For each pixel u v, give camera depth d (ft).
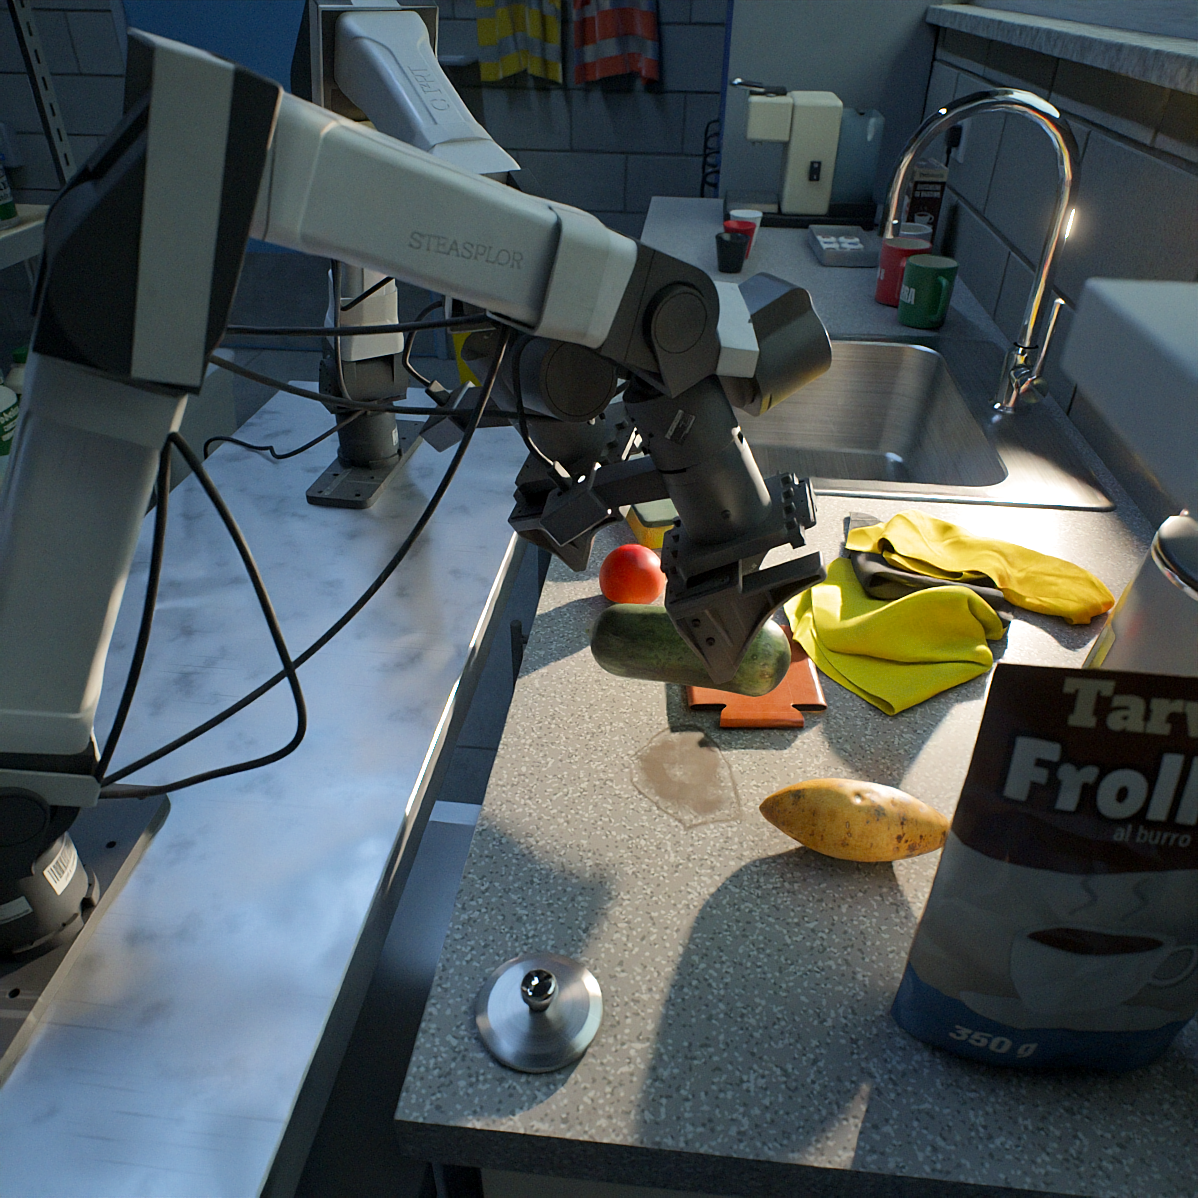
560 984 1.657
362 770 2.096
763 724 2.246
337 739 2.178
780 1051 1.588
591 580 2.790
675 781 2.107
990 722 1.252
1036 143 4.609
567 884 1.869
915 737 2.242
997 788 1.288
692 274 1.574
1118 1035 1.483
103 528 1.366
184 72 1.075
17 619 1.375
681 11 10.156
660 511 2.932
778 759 2.173
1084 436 3.817
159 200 1.127
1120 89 3.701
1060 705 1.219
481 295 1.455
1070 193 3.413
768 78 6.973
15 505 1.303
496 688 6.949
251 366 12.333
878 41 6.773
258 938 1.733
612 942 1.760
